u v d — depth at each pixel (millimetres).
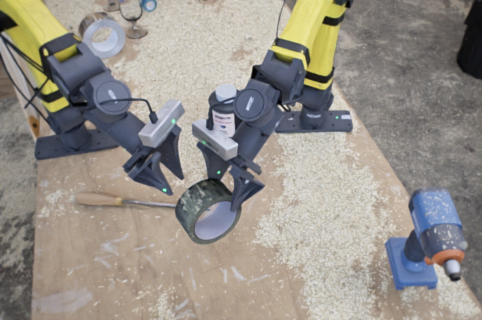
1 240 1950
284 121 1143
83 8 1535
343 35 2933
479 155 2230
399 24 3005
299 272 881
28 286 1806
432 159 2218
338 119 1144
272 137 1125
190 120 1165
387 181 1027
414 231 756
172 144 781
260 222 957
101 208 986
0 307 1753
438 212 681
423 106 2472
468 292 848
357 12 3112
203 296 851
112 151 1101
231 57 1348
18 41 868
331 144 1104
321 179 1029
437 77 2634
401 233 936
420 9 3121
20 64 1323
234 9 1519
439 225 669
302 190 1010
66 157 1090
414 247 762
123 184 1032
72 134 1047
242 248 917
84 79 731
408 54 2785
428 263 727
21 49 884
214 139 709
